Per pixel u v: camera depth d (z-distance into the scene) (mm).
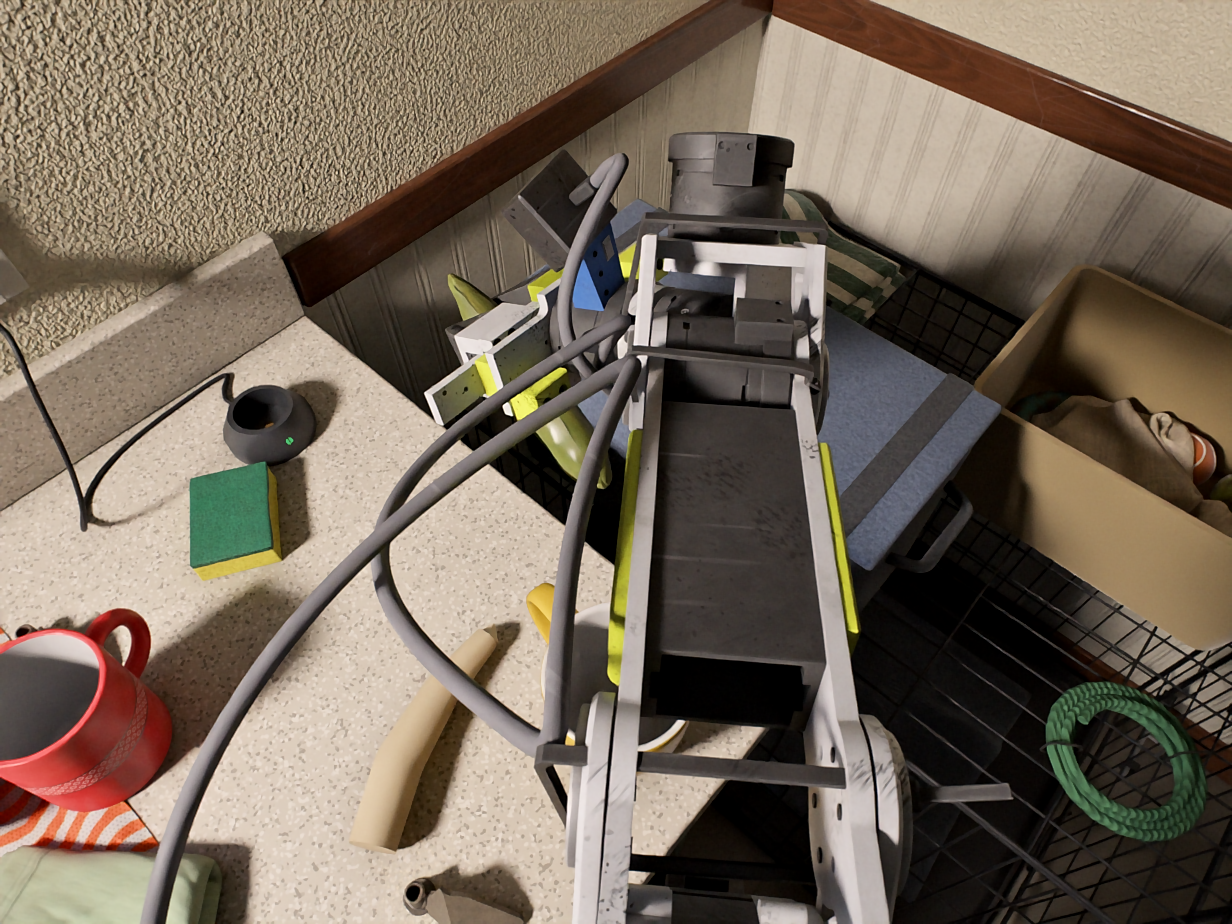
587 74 891
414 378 964
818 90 1108
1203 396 896
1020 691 1450
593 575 608
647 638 234
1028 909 1278
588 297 444
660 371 326
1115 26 829
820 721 232
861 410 709
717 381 326
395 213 782
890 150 1089
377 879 493
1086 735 1386
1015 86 919
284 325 747
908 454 681
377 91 705
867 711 1404
